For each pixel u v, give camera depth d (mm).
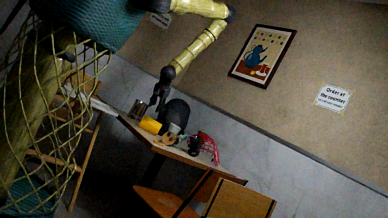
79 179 1917
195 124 2520
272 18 2399
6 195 1214
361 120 1614
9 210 1175
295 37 2165
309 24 2122
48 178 2195
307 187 1680
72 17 1089
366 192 1448
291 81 2045
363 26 1817
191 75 2815
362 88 1679
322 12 2082
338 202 1526
